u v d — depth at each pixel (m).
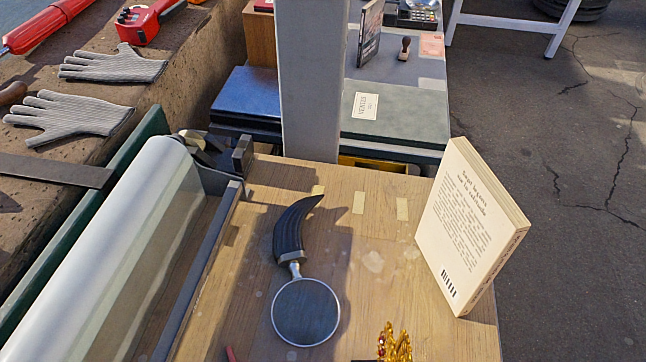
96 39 0.868
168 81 0.818
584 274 1.499
